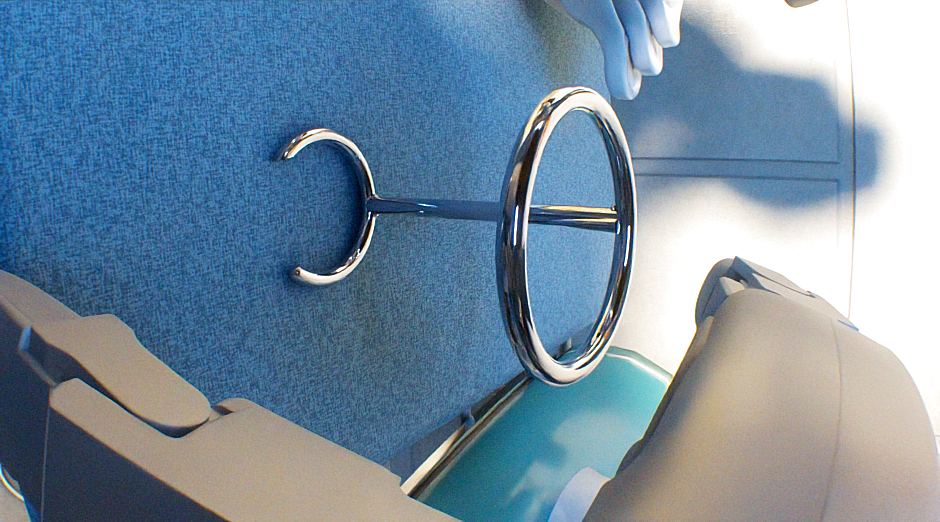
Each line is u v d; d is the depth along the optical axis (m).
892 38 0.418
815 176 0.474
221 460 0.069
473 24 0.295
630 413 0.352
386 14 0.248
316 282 0.221
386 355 0.259
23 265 0.144
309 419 0.227
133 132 0.168
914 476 0.057
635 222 0.192
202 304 0.190
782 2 0.458
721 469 0.058
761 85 0.481
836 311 0.133
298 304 0.222
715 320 0.094
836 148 0.459
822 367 0.073
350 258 0.235
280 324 0.216
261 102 0.204
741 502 0.055
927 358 0.442
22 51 0.139
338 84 0.231
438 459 0.313
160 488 0.061
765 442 0.060
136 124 0.169
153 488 0.062
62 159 0.151
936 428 0.443
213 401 0.194
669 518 0.055
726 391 0.068
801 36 0.456
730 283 0.140
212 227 0.192
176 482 0.062
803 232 0.484
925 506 0.054
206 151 0.189
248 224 0.203
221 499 0.062
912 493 0.055
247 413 0.080
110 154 0.163
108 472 0.063
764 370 0.071
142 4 0.166
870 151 0.445
